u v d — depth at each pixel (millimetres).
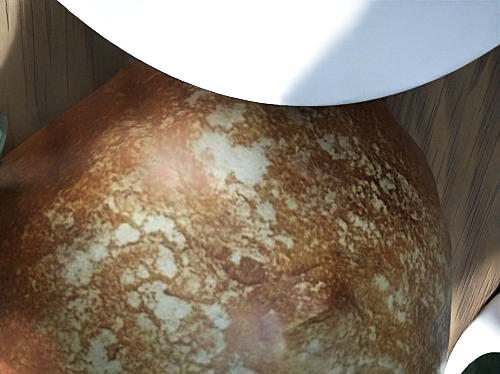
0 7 110
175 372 98
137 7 74
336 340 102
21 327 100
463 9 88
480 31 91
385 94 92
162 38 77
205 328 97
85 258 97
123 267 97
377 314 106
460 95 153
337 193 103
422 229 113
